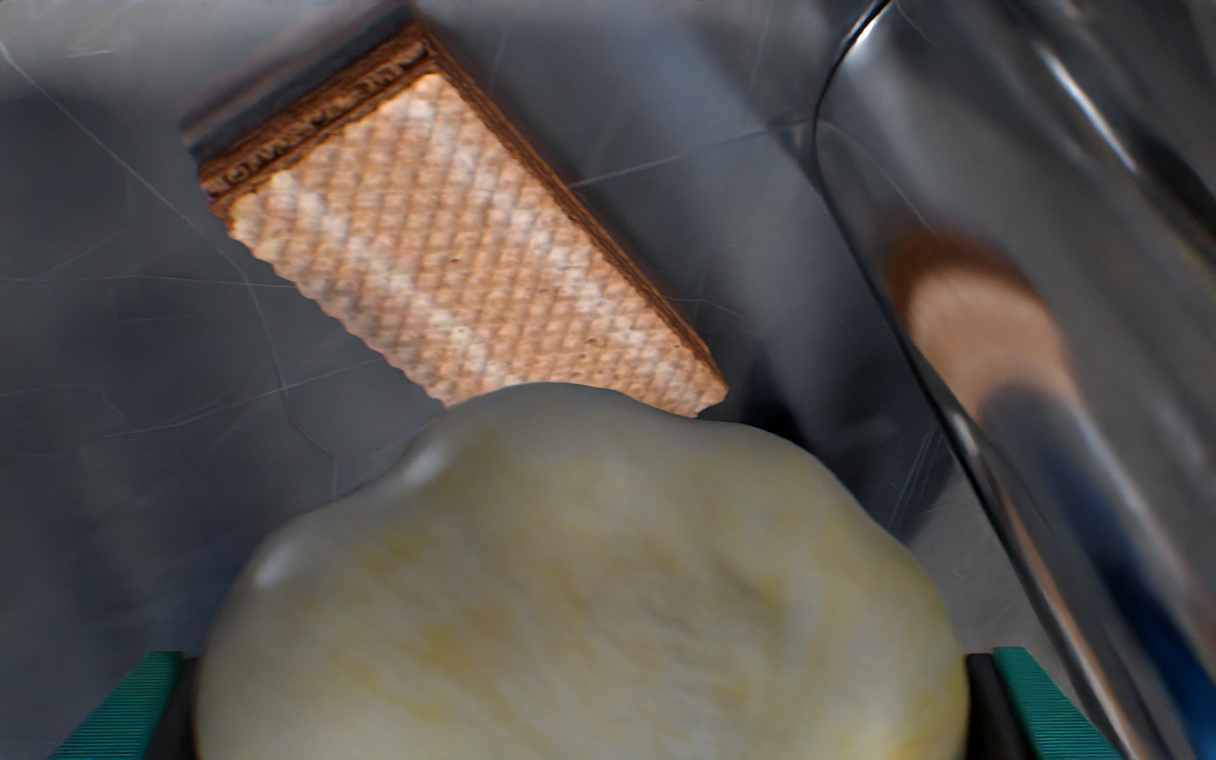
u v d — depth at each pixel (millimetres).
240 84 206
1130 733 201
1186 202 208
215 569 271
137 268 219
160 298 225
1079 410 206
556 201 231
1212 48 227
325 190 210
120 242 215
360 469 269
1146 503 197
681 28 230
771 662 97
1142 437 199
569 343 253
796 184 265
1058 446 208
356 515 100
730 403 301
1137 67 222
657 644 93
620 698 90
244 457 255
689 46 234
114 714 102
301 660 93
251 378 243
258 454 256
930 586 110
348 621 94
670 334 262
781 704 96
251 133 212
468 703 91
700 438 107
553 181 236
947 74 232
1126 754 204
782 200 266
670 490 101
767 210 267
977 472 227
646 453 102
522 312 243
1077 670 212
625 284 248
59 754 98
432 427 105
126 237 215
